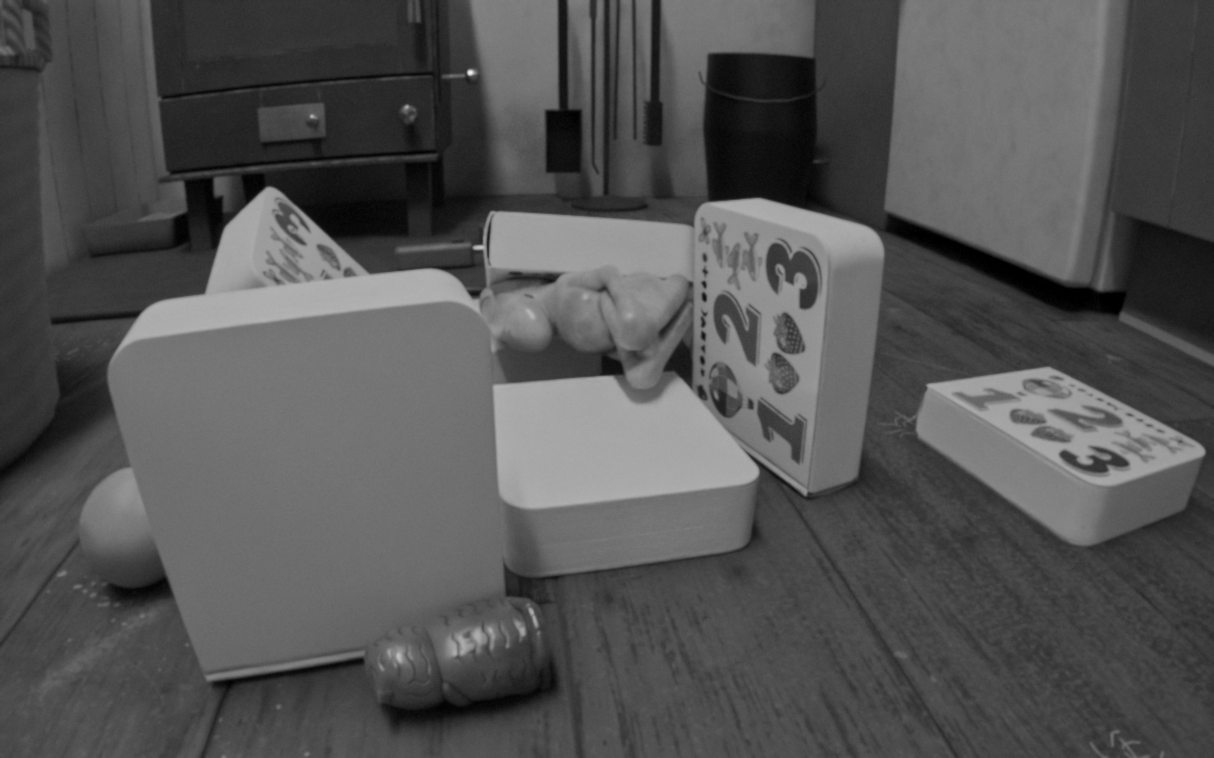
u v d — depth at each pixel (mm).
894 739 291
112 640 338
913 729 296
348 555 309
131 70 1404
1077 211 839
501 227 581
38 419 537
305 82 1110
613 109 1659
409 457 300
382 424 289
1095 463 421
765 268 469
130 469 372
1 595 361
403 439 295
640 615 376
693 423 480
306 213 1539
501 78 1601
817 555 422
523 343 576
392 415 289
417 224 1239
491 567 337
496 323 591
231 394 263
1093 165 808
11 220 471
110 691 305
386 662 291
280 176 1625
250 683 321
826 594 388
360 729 300
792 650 349
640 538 408
